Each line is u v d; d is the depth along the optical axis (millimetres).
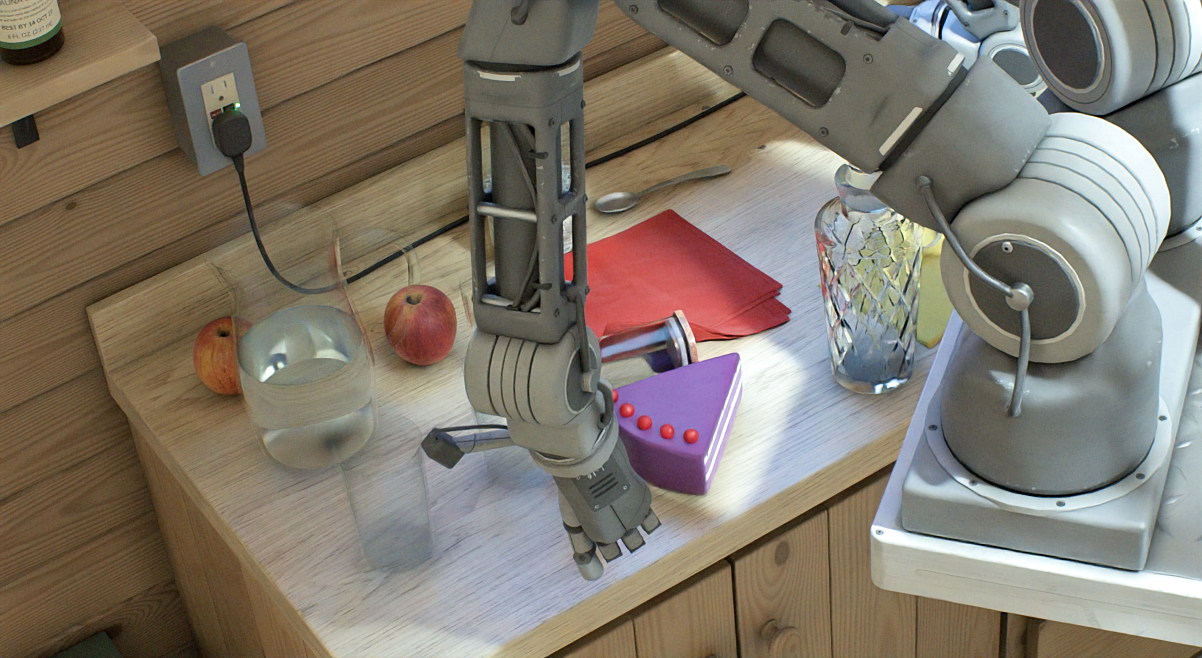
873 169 1305
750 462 1876
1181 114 1517
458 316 2073
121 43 1778
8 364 2007
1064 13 1479
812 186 2184
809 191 2178
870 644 2047
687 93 2308
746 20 1296
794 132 2262
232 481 1919
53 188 1946
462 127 2184
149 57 1785
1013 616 2211
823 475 1864
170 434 1977
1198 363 1504
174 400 2015
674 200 2187
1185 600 1340
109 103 1937
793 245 2111
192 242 2063
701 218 2159
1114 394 1312
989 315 1306
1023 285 1275
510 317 1433
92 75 1762
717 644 1910
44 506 2109
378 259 2157
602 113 2253
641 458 1851
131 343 2052
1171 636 1363
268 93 2032
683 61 2282
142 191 2003
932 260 2068
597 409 1502
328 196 2130
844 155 1309
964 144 1268
